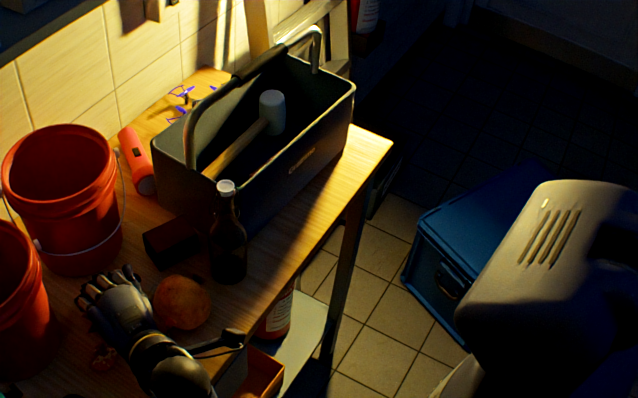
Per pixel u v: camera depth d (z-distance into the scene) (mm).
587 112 2899
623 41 2913
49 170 939
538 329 361
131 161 1080
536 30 3154
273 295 952
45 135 895
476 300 395
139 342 708
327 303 2001
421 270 1975
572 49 3107
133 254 982
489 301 387
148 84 1212
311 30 1035
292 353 1621
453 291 1866
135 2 1057
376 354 1881
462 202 1936
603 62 3051
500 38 3308
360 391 1787
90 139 904
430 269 1929
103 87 1087
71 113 1038
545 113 2850
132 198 1066
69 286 924
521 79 3035
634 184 2554
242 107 1155
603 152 2689
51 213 796
